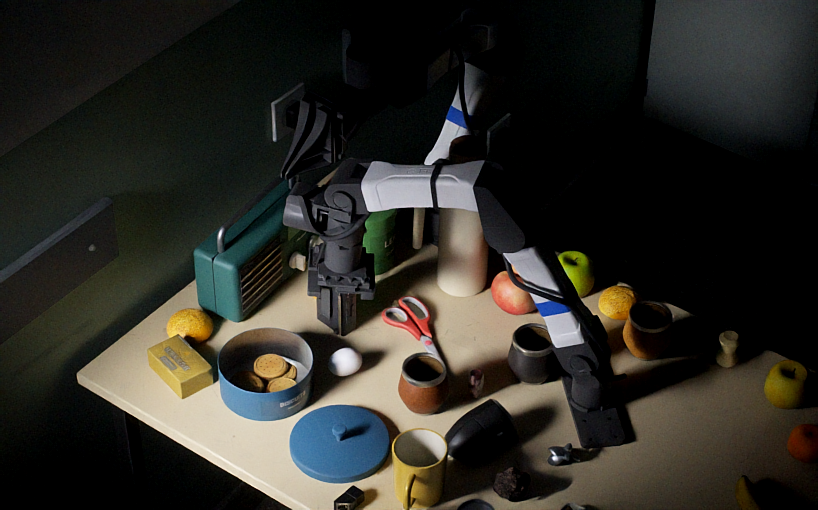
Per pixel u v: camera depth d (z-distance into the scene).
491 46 2.738
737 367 2.723
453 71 3.400
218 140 2.805
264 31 2.785
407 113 3.312
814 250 4.098
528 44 3.637
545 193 4.051
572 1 3.734
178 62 2.623
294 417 2.618
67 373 2.716
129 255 2.727
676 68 4.153
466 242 2.756
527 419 2.625
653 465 2.555
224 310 2.760
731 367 2.722
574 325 2.524
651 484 2.525
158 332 2.758
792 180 4.225
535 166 3.936
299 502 2.485
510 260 2.472
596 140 4.183
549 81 3.806
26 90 2.353
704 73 4.108
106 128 2.540
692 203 4.229
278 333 2.684
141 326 2.769
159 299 2.853
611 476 2.536
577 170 4.159
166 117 2.657
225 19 2.679
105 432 2.881
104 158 2.567
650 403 2.656
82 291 2.660
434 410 2.614
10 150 2.376
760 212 4.208
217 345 2.738
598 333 2.575
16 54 2.304
